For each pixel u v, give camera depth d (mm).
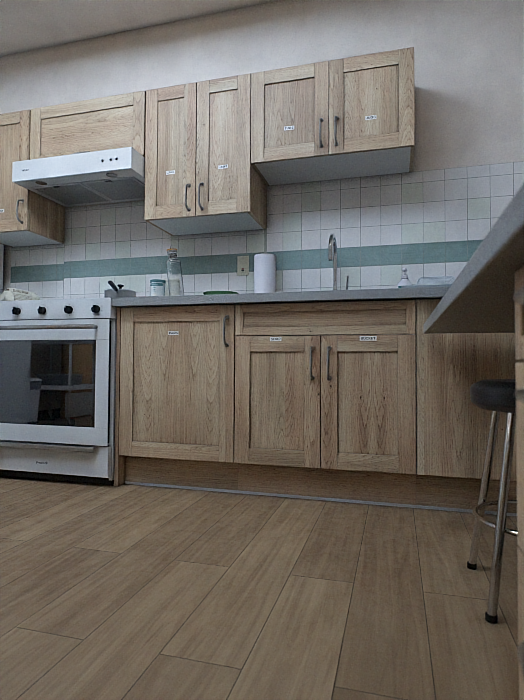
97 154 2571
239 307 2201
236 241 2831
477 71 2506
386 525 1806
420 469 1968
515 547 1598
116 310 2378
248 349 2183
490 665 971
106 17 2958
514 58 2460
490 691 894
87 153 2588
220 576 1367
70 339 2375
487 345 1916
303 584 1321
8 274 3268
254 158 2469
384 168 2532
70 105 2782
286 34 2792
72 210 3144
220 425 2207
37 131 2839
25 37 3145
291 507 2024
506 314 1162
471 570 1417
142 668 955
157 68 3012
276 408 2147
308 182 2727
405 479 2045
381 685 909
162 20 2981
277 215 2769
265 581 1338
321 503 2084
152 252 2977
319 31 2740
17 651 1008
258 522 1831
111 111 2716
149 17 2955
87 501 2092
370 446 2033
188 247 2913
